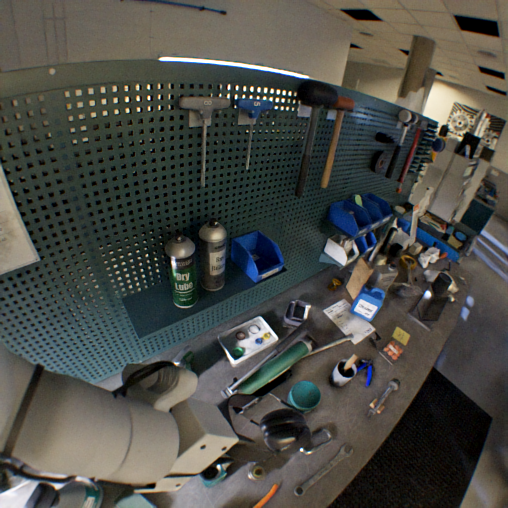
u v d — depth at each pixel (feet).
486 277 10.130
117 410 0.475
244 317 3.318
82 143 1.140
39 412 0.353
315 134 2.273
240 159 1.926
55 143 1.041
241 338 3.039
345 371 2.573
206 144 1.736
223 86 1.461
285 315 3.327
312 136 2.047
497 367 6.048
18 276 1.302
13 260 1.169
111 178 1.372
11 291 1.251
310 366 2.844
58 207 1.237
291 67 11.314
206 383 2.530
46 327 1.570
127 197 1.516
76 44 5.621
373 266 4.229
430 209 6.712
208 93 1.433
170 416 0.628
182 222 2.017
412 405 5.143
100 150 1.286
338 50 12.208
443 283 3.893
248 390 2.223
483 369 6.002
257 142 1.925
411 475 3.819
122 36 6.349
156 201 1.677
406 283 3.888
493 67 9.320
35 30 4.578
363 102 2.414
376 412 2.414
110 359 2.334
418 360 2.995
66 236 1.364
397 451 4.262
